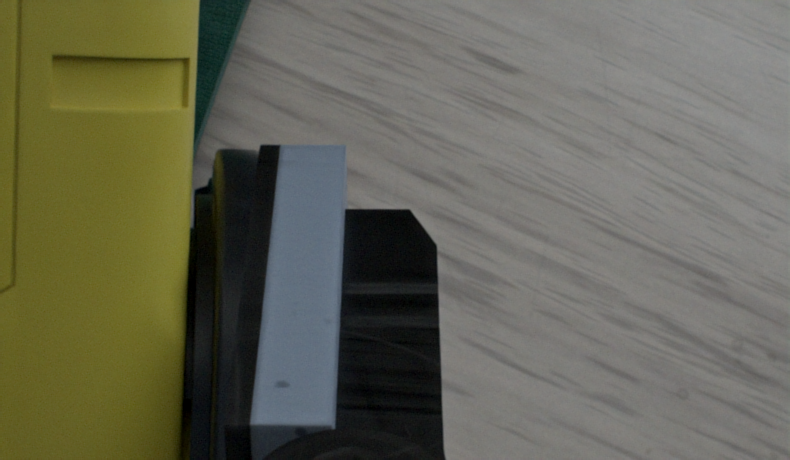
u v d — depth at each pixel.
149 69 0.185
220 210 0.198
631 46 0.301
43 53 0.181
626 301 0.282
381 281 0.129
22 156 0.183
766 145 0.295
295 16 0.298
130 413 0.191
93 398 0.189
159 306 0.190
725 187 0.291
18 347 0.187
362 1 0.300
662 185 0.291
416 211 0.285
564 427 0.273
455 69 0.296
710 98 0.298
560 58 0.299
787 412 0.276
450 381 0.274
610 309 0.281
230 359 0.186
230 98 0.291
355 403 0.117
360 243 0.133
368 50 0.297
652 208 0.289
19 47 0.181
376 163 0.288
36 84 0.181
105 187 0.185
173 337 0.191
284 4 0.299
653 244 0.286
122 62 0.184
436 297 0.127
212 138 0.288
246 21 0.297
